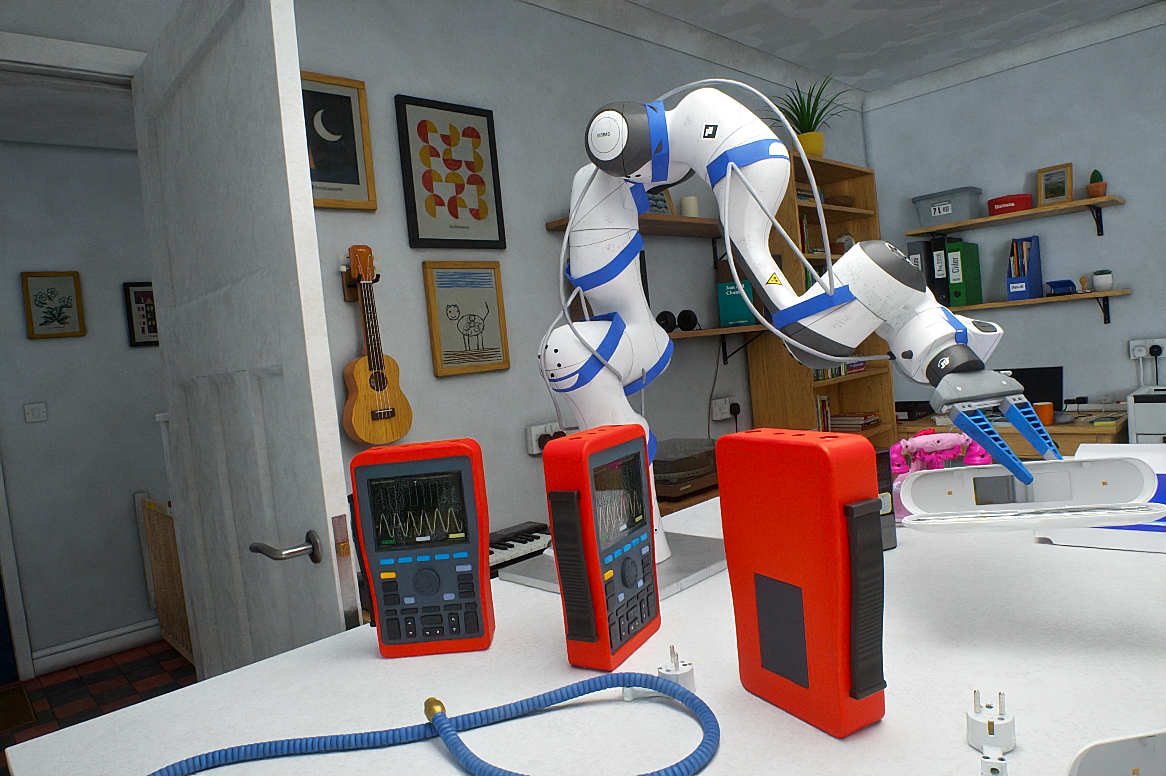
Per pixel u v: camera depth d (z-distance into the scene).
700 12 2.835
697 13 2.842
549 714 0.729
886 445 3.585
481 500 0.908
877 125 4.091
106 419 3.594
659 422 2.837
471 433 2.240
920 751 0.594
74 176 3.524
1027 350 3.662
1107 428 2.938
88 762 0.704
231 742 0.726
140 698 3.007
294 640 1.255
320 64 1.943
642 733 0.675
